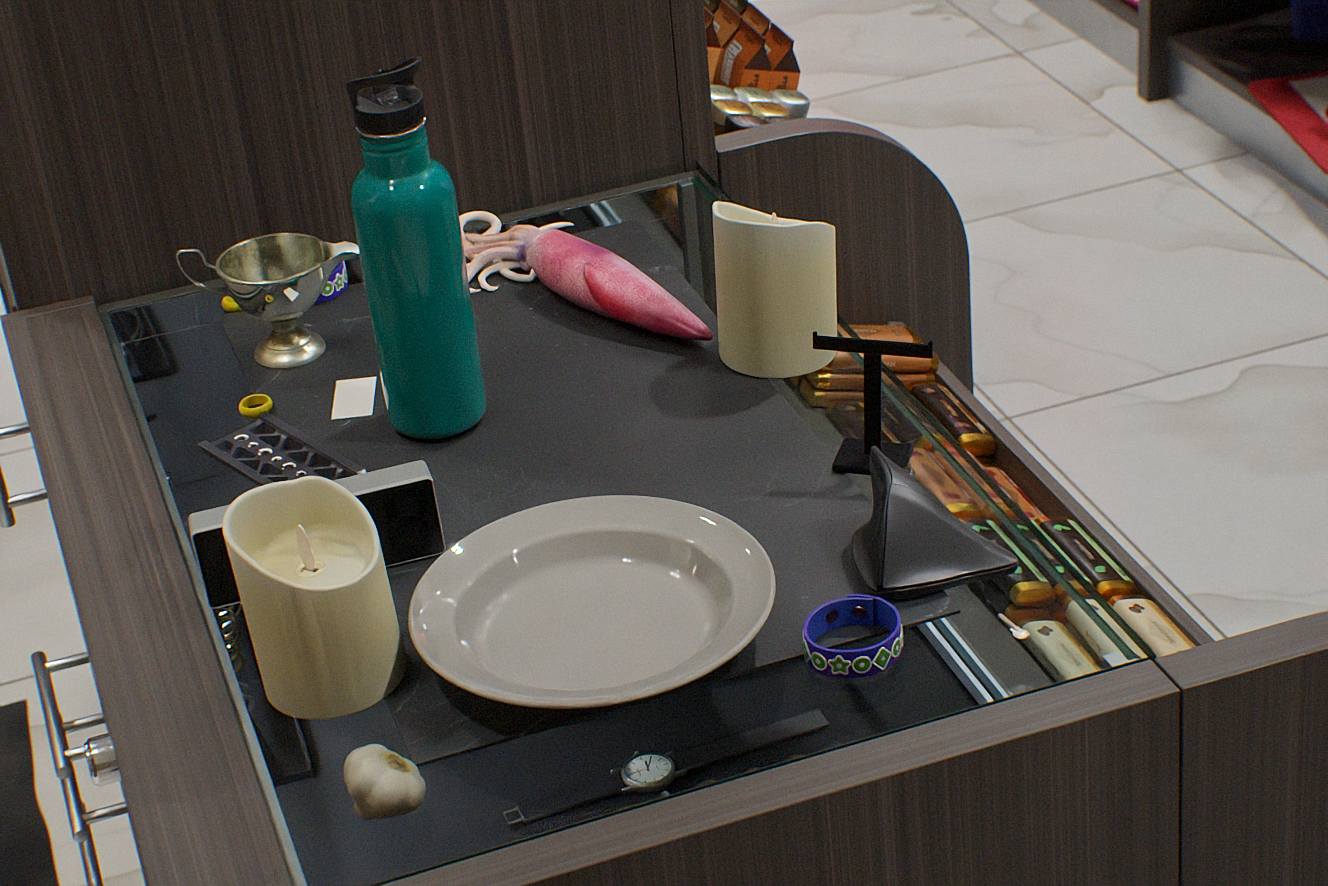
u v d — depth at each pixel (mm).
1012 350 3804
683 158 2191
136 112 2008
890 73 4769
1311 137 4001
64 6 1951
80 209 2030
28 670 3306
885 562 1569
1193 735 1499
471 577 1594
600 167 2167
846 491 1695
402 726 1512
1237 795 1535
